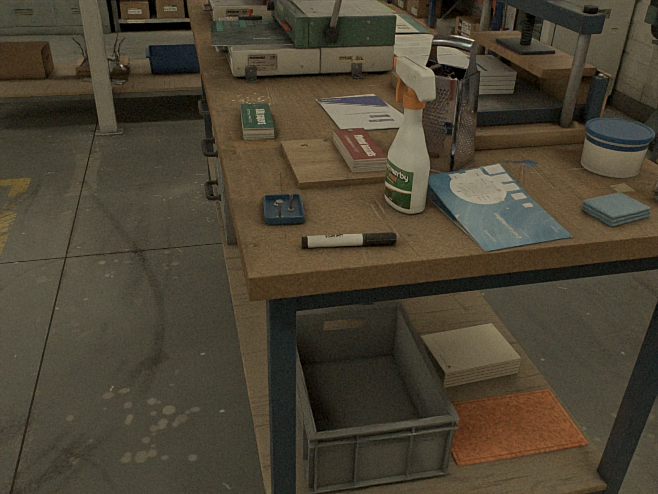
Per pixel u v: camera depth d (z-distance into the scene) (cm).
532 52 133.0
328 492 129.0
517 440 141.7
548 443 141.1
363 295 92.7
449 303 186.9
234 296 187.1
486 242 91.5
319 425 142.9
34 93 346.7
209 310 217.4
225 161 115.2
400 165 95.9
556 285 236.3
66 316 212.5
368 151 111.6
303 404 126.7
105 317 212.6
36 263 240.0
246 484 156.4
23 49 382.1
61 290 225.3
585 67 125.6
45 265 239.0
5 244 251.3
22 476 156.8
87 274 234.5
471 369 155.6
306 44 158.4
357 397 150.8
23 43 380.3
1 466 159.2
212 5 210.4
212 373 190.4
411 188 96.3
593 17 114.2
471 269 90.5
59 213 274.7
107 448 165.0
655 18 312.0
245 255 87.4
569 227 96.8
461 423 145.6
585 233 95.3
